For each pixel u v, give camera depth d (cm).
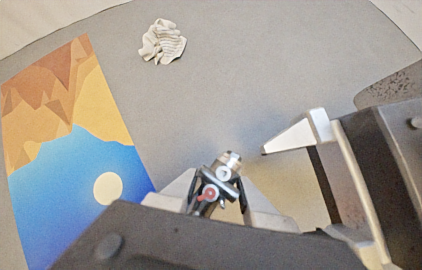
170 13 33.5
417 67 6.6
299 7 33.9
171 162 23.5
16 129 25.5
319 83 27.5
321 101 26.3
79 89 27.7
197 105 26.3
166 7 34.2
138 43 30.9
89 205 21.6
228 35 31.1
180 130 25.0
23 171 23.1
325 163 7.3
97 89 27.6
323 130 6.3
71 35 32.4
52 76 28.9
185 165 23.3
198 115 25.7
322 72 28.2
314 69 28.4
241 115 25.7
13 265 18.7
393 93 8.2
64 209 21.4
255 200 6.5
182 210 5.4
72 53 30.6
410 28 30.6
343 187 6.3
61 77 28.7
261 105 26.2
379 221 5.1
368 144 5.1
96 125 25.4
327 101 26.3
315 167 8.7
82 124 25.5
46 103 27.0
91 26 33.0
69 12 31.4
